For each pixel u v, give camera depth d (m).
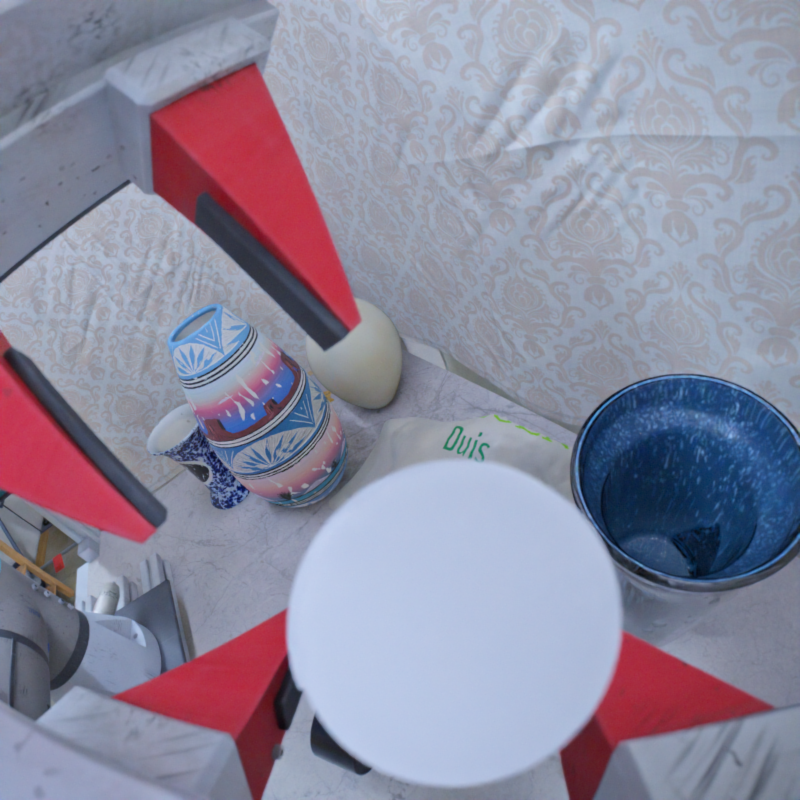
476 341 0.407
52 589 1.530
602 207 0.185
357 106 0.320
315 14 0.264
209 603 0.407
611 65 0.123
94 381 0.572
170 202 0.072
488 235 0.279
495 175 0.235
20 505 2.160
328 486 0.416
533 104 0.179
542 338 0.295
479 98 0.203
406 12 0.193
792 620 0.095
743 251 0.109
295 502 0.416
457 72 0.201
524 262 0.264
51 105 0.052
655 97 0.113
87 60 0.053
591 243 0.208
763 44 0.057
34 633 0.245
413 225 0.382
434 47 0.199
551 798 0.121
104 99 0.058
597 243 0.204
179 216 0.547
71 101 0.053
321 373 0.465
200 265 0.579
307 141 0.448
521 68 0.168
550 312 0.272
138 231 0.535
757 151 0.081
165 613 0.381
